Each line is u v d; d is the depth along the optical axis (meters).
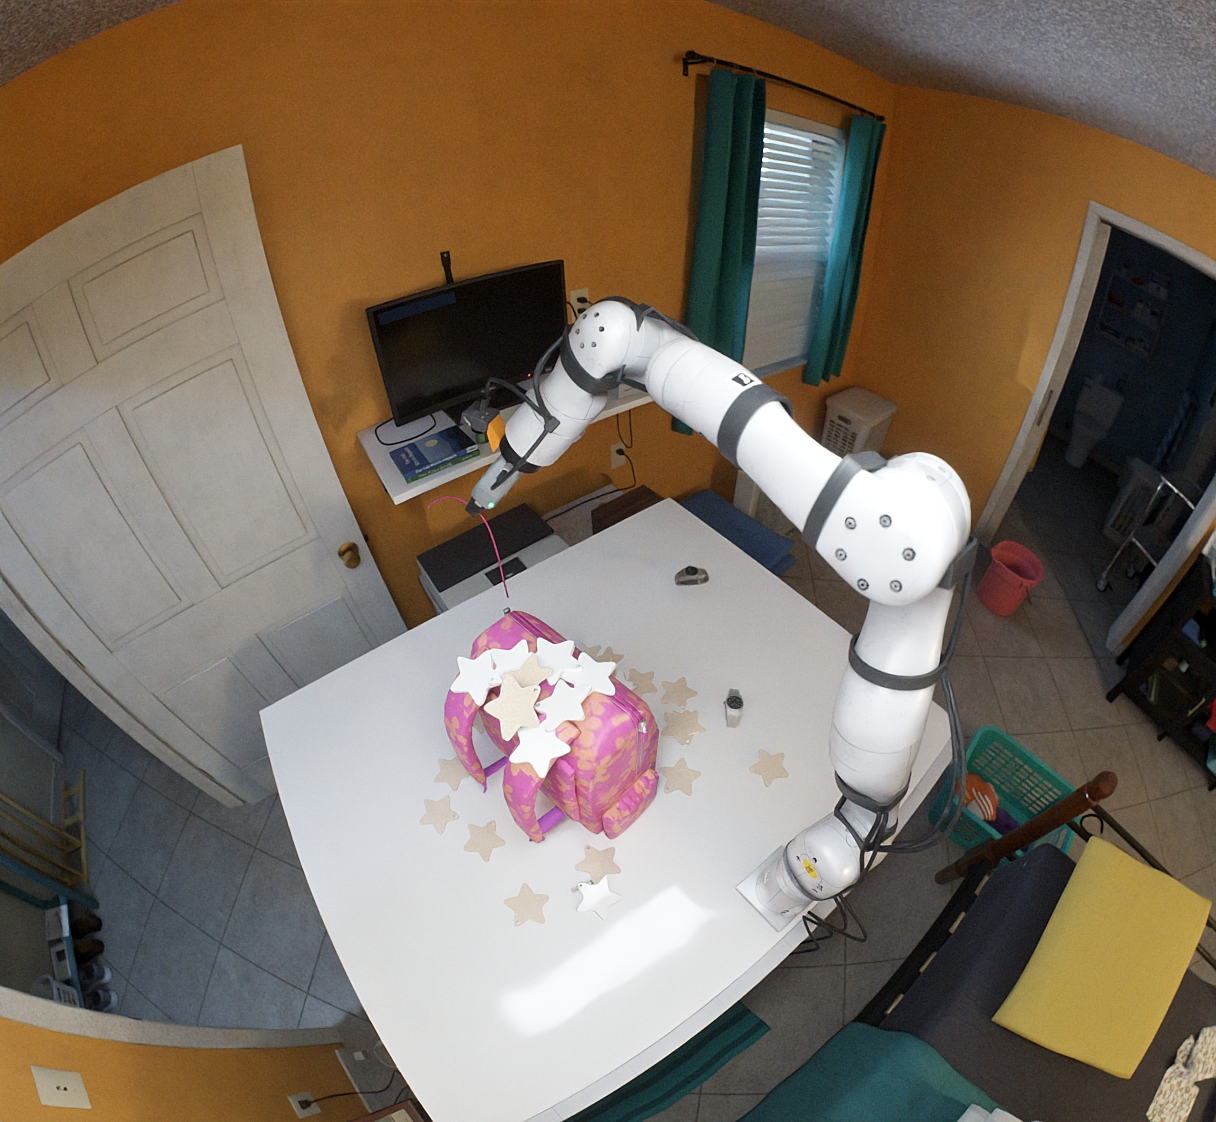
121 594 0.910
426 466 1.095
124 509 0.837
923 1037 0.612
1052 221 1.409
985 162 1.509
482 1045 0.524
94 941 0.898
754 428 0.352
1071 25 0.380
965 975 0.699
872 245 2.259
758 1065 0.983
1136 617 1.774
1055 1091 0.378
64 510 0.709
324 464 1.169
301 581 1.298
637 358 0.451
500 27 0.798
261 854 1.445
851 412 2.578
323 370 1.136
